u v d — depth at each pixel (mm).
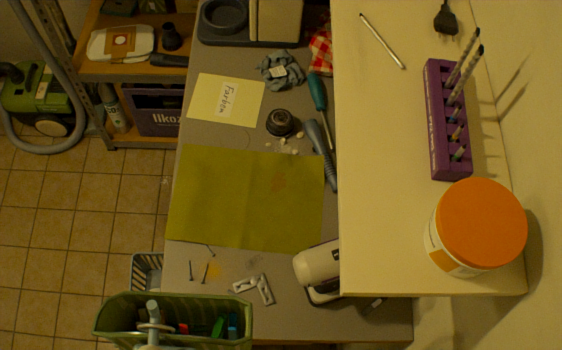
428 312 782
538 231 465
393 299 874
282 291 872
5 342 1582
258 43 1092
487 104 571
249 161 979
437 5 639
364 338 842
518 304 494
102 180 1879
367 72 581
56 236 1769
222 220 923
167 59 1463
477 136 550
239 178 963
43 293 1672
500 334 528
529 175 488
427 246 476
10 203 1814
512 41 528
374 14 624
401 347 920
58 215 1805
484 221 434
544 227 454
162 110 1702
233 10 1128
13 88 1797
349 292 466
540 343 442
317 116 1035
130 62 1487
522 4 501
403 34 612
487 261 417
